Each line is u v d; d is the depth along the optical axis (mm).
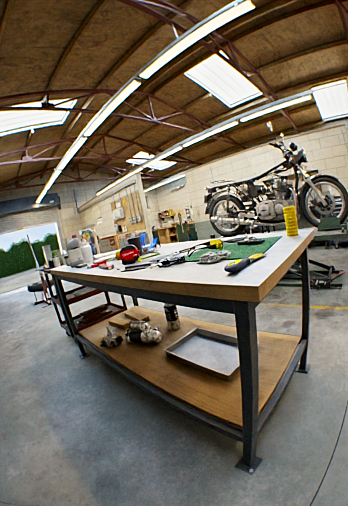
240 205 2915
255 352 496
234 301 486
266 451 623
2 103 2235
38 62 1836
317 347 1209
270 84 3639
